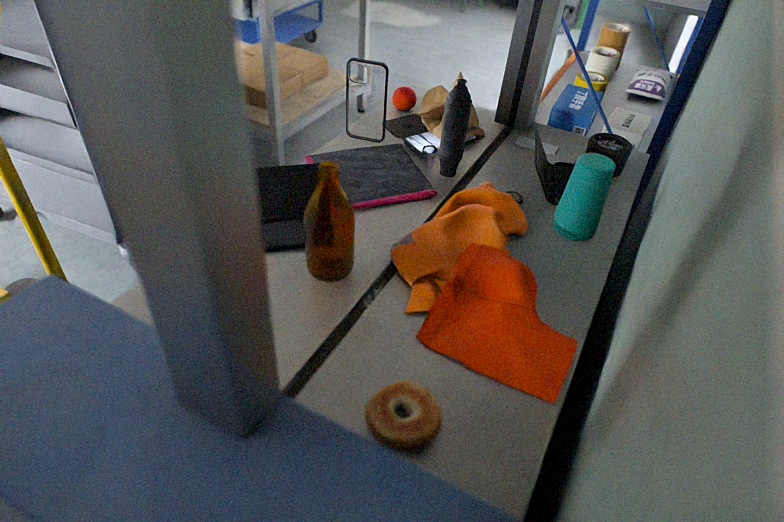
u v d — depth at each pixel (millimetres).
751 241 284
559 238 933
